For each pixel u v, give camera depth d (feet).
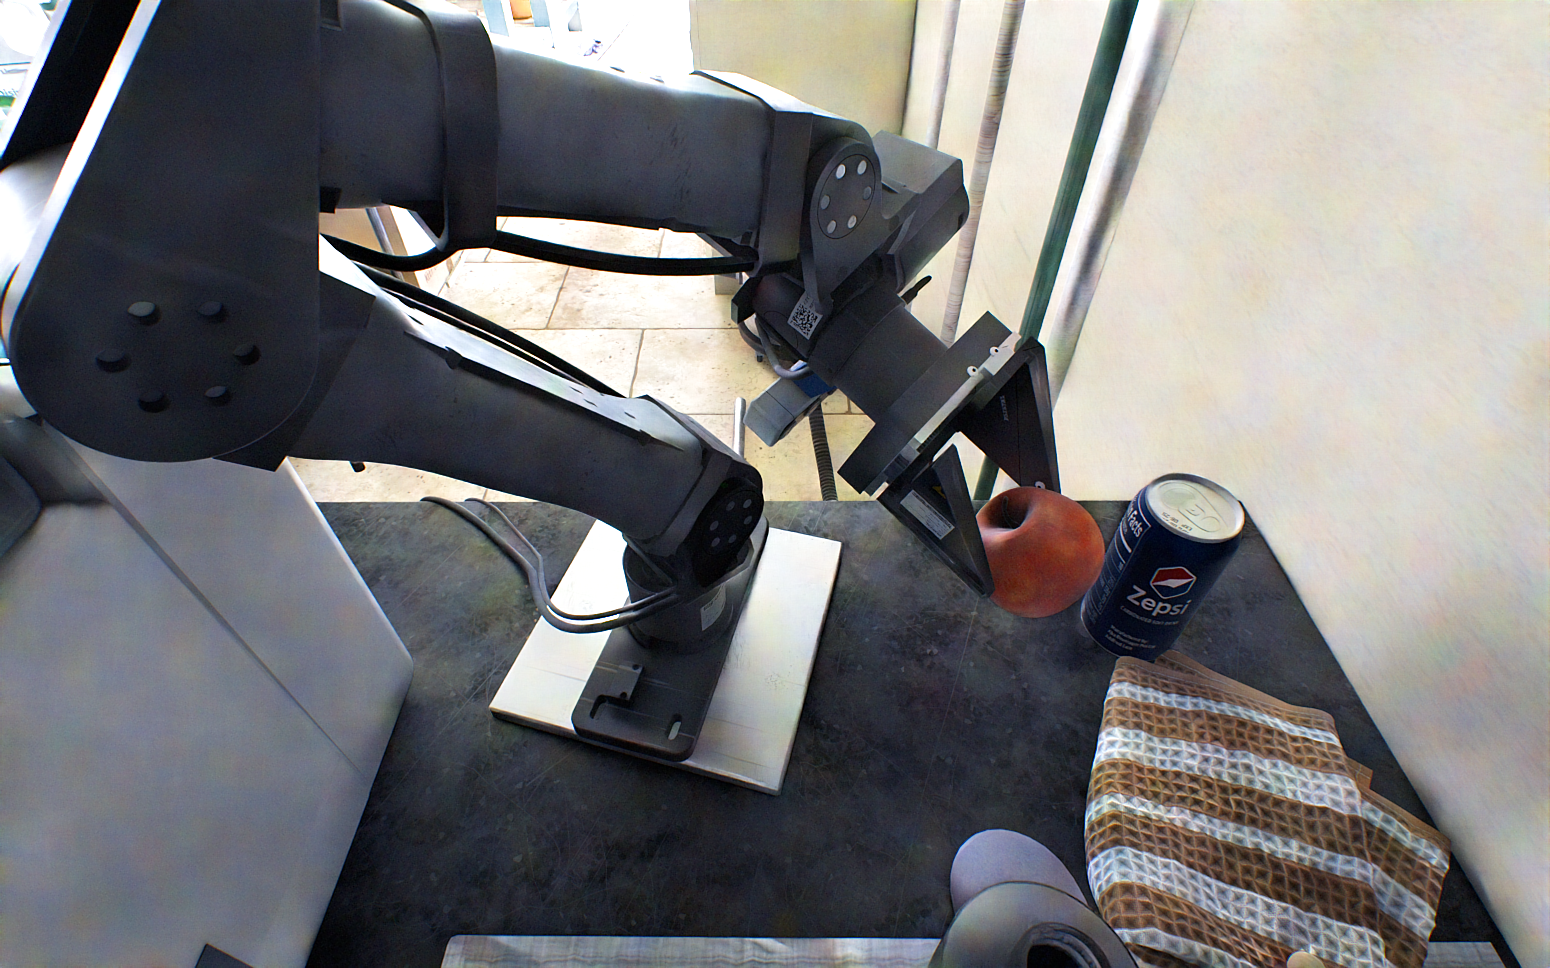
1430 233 1.390
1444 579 1.362
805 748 1.479
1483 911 1.269
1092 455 2.860
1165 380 2.328
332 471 6.303
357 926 1.266
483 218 0.779
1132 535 1.428
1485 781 1.285
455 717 1.531
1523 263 1.218
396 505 1.947
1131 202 2.546
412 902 1.291
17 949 0.723
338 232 6.889
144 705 0.869
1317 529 1.680
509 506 1.942
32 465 0.756
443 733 1.507
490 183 0.762
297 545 1.149
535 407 0.975
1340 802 1.314
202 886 0.957
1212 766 1.368
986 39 4.260
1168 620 1.480
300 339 0.673
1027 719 1.518
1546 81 1.181
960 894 1.174
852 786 1.426
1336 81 1.621
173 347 0.609
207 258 0.593
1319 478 1.673
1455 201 1.339
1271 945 1.158
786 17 6.324
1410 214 1.433
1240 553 1.814
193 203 0.569
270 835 1.087
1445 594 1.360
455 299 8.168
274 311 0.646
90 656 0.801
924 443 1.331
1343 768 1.356
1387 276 1.487
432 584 1.768
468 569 1.798
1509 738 1.243
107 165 0.525
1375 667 1.519
